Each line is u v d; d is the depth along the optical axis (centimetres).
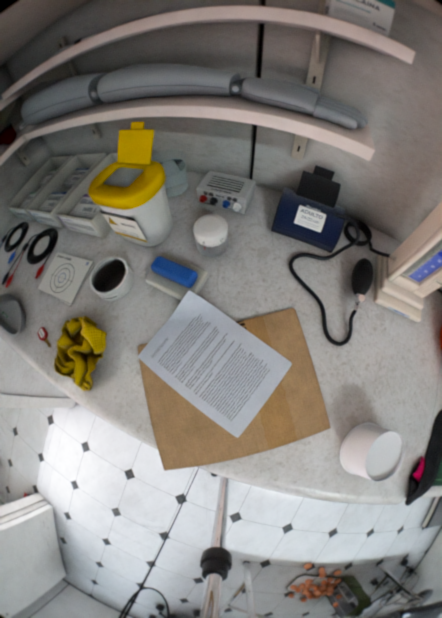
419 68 9.5
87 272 41.3
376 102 19.9
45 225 47.8
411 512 83.5
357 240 38.4
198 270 39.0
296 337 36.8
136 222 35.1
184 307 37.8
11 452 99.7
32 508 73.2
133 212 32.5
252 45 18.0
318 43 11.3
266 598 67.0
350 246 39.5
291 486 29.1
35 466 98.9
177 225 45.1
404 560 62.2
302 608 57.9
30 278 42.2
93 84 21.0
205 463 30.4
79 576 64.1
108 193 29.5
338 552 80.1
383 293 38.0
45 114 24.4
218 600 12.9
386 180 32.8
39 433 107.9
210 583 16.5
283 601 64.2
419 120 18.1
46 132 28.0
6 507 55.4
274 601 64.9
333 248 41.0
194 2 9.9
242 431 32.1
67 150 50.5
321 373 35.2
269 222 45.1
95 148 49.0
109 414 33.2
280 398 33.7
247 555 84.7
